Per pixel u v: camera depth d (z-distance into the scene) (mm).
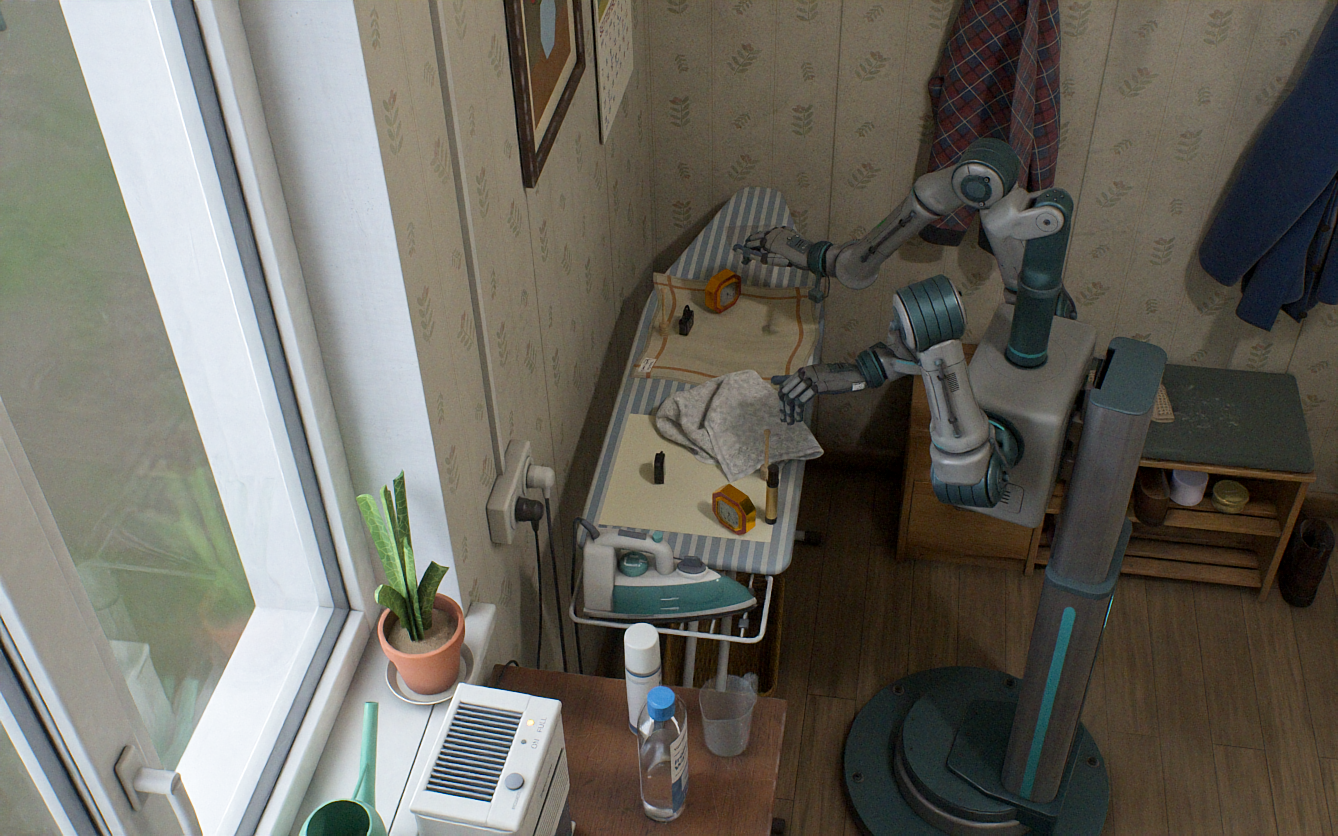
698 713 2145
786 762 3091
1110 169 3060
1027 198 2132
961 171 2320
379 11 1525
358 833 1770
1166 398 3216
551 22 2211
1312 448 3462
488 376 2051
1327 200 2833
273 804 1796
